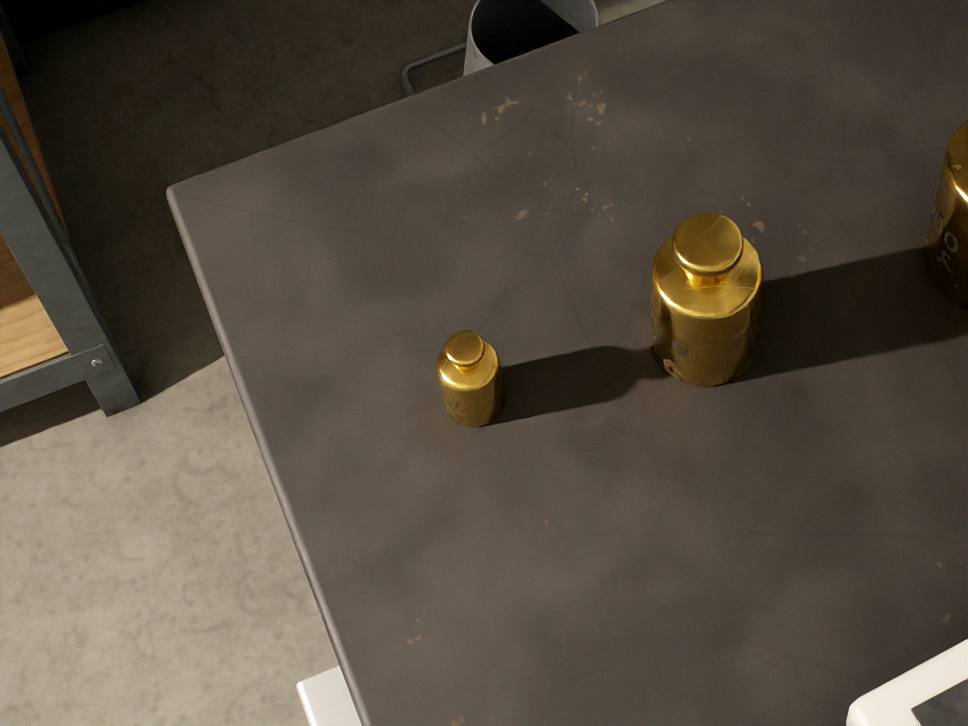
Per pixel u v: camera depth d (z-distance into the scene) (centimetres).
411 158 74.6
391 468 67.9
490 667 63.9
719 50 75.8
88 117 190.9
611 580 65.0
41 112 191.8
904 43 75.1
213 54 193.5
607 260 71.4
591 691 63.1
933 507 65.3
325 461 68.3
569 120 74.8
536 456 67.6
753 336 66.8
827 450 66.7
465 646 64.3
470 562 65.8
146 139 188.9
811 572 64.5
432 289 71.5
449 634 64.6
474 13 153.8
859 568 64.4
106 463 171.2
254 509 167.5
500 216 72.8
